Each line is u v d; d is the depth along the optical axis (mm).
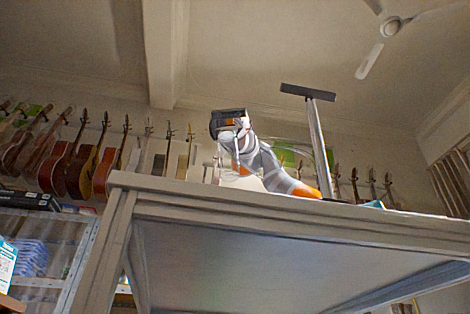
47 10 2950
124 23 3048
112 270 409
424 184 3822
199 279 939
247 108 3926
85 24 3063
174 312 1408
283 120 4005
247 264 803
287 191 1377
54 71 3550
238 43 3212
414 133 4277
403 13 2901
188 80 3627
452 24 2977
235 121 1056
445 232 605
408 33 3067
